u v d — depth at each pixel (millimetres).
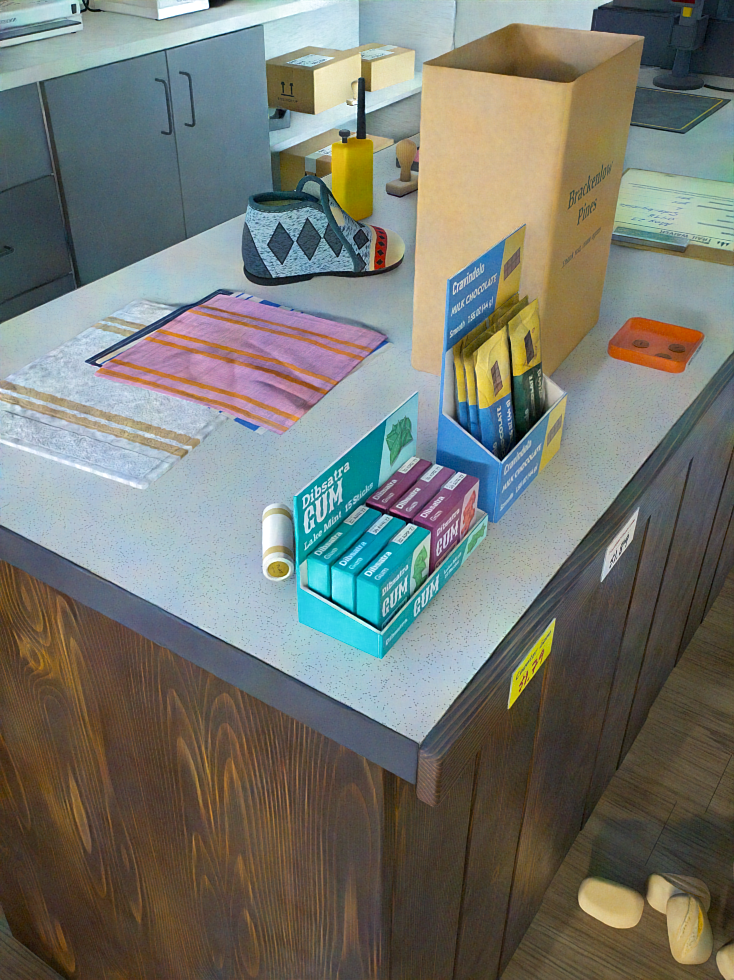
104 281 1216
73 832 1121
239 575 766
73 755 1009
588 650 1115
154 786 933
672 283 1215
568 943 1487
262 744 776
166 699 832
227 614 731
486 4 3560
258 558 783
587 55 987
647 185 1496
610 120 936
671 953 1476
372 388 1004
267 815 830
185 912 1045
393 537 714
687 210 1409
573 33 983
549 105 823
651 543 1224
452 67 917
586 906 1502
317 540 701
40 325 1117
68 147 2355
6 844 1286
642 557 1206
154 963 1182
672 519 1288
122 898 1135
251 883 915
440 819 855
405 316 1140
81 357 1047
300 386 997
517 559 783
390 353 1066
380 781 705
